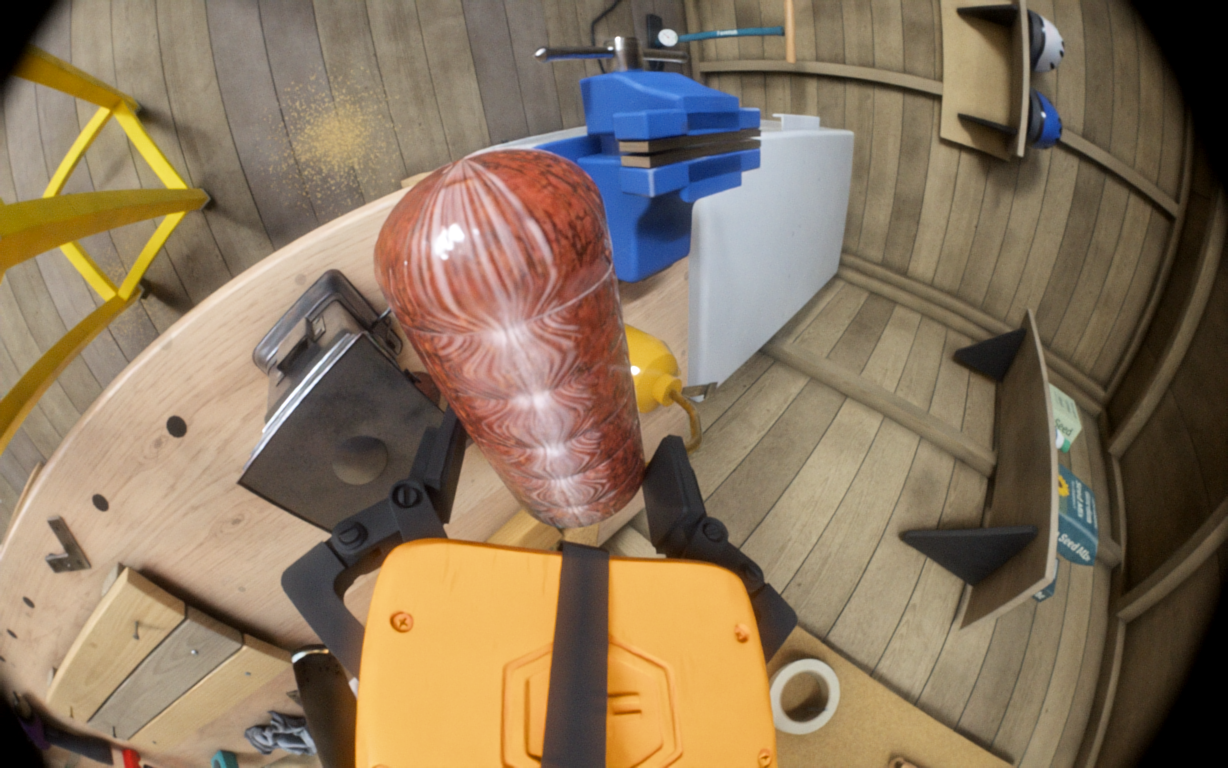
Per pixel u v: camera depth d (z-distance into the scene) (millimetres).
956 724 268
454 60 788
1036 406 444
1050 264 613
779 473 768
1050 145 341
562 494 128
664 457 151
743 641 81
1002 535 341
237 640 200
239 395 189
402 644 60
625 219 274
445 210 66
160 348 134
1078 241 468
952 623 414
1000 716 223
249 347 185
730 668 72
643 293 430
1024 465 421
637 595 83
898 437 763
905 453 725
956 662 355
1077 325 580
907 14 543
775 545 648
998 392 773
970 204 806
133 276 362
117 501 120
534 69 951
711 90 211
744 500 736
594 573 84
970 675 321
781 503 713
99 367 410
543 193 69
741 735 59
